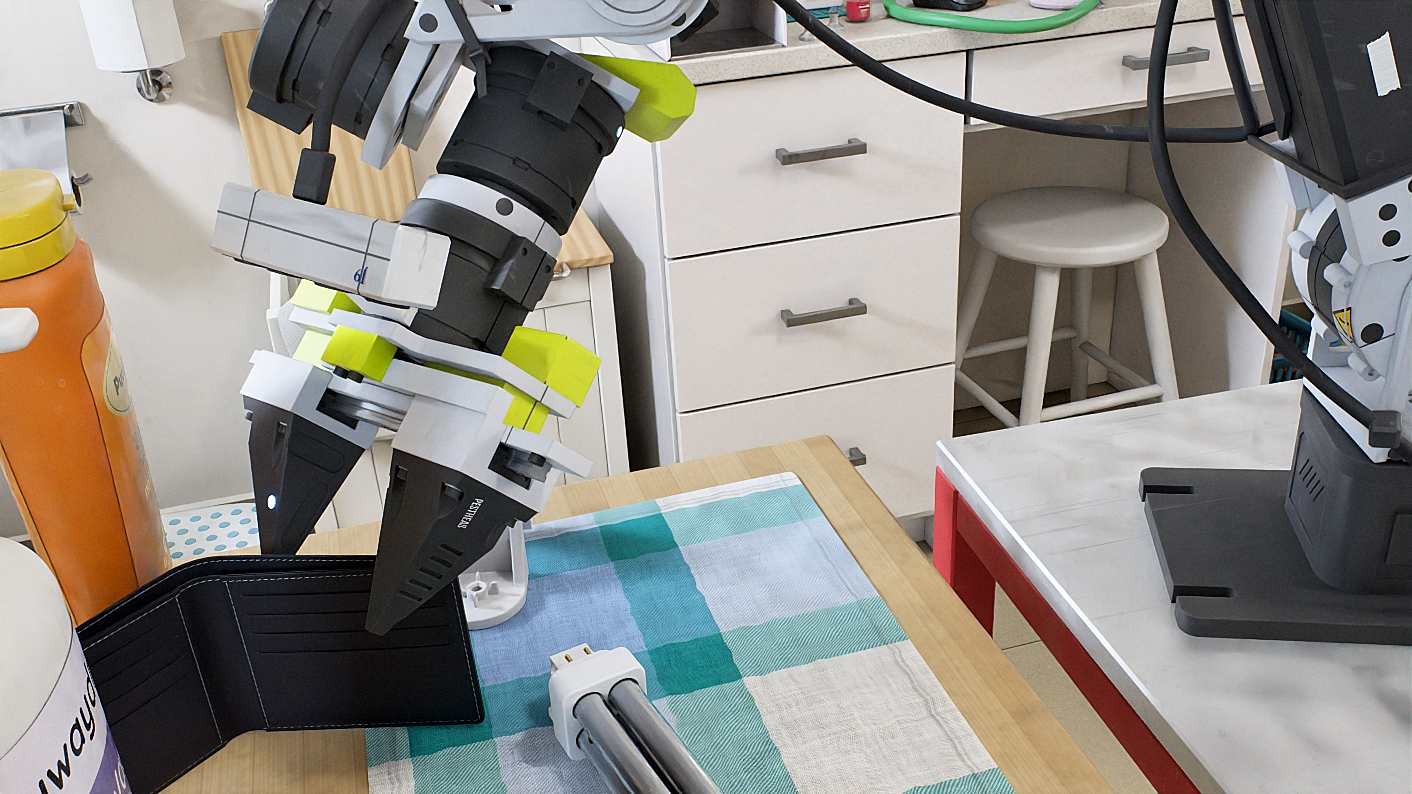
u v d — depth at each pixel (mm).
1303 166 510
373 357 468
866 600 572
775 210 1649
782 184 1636
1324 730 508
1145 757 545
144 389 1962
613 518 644
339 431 520
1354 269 512
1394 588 562
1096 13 1643
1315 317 574
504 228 483
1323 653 548
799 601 574
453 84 1894
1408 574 559
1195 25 1701
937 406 1850
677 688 527
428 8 457
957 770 477
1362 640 552
